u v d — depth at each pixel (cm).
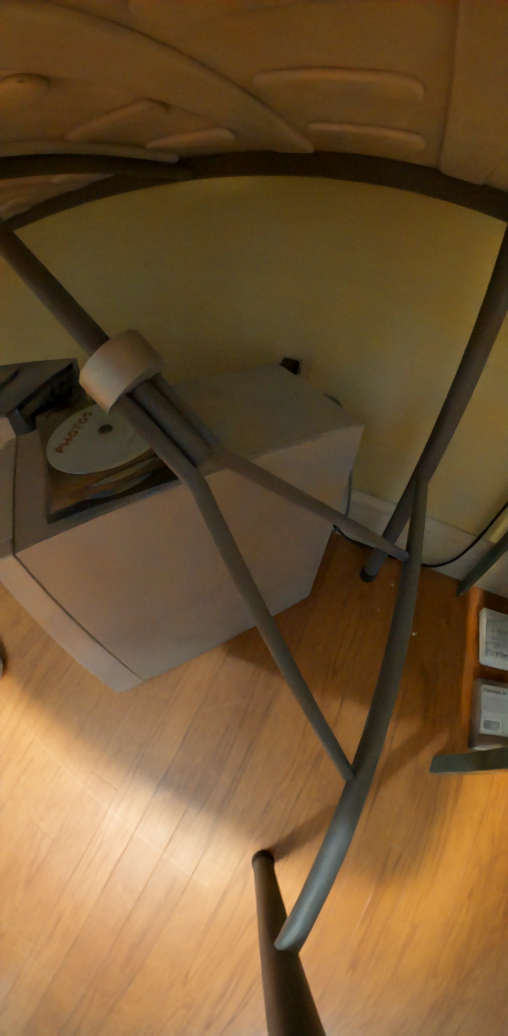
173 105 10.3
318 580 68.0
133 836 33.3
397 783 42.2
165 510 26.3
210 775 42.0
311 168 22.8
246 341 52.2
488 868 29.3
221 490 28.6
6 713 41.4
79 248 45.2
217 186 32.2
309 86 7.6
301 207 32.1
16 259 11.5
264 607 19.3
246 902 28.2
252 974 18.7
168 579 33.5
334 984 17.2
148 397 16.9
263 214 34.4
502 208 18.4
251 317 48.4
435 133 11.0
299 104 10.8
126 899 25.5
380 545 31.5
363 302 40.2
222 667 54.5
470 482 53.9
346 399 53.4
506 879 26.9
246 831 36.4
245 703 50.6
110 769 40.0
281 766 44.0
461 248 28.6
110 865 29.0
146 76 5.5
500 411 42.4
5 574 19.8
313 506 25.4
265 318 47.7
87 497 22.3
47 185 21.8
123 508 23.5
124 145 16.7
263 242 37.9
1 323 67.9
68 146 12.4
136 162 18.7
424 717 49.9
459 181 18.4
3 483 23.8
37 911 19.2
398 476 60.3
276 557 44.0
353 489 66.6
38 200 29.4
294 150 20.0
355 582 68.3
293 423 32.4
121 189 28.9
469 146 10.2
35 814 31.4
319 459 33.6
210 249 40.9
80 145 13.2
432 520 63.3
